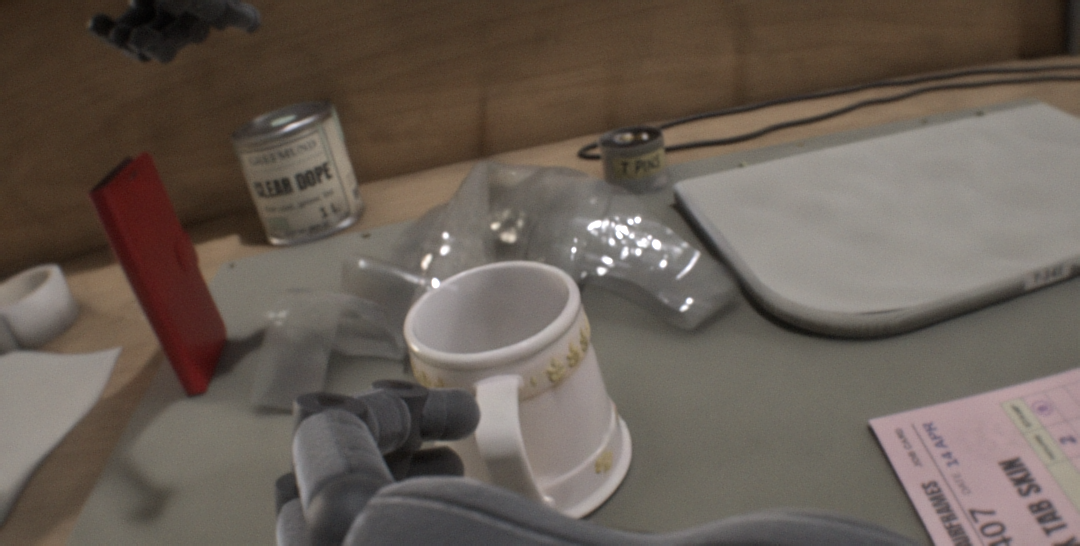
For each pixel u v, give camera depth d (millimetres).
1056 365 344
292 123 650
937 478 300
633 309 479
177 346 459
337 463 125
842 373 382
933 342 387
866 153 586
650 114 810
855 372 380
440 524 102
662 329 453
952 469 302
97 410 491
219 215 811
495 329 374
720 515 315
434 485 110
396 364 472
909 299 400
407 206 727
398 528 103
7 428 486
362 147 793
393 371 466
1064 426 305
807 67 801
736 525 92
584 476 325
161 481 401
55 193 771
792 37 782
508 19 745
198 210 805
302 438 142
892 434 329
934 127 603
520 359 291
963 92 741
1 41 678
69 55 699
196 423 450
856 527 89
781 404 371
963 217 470
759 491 322
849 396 365
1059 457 290
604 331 463
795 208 524
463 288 356
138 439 443
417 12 731
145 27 371
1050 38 806
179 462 415
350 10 722
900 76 816
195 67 728
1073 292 394
